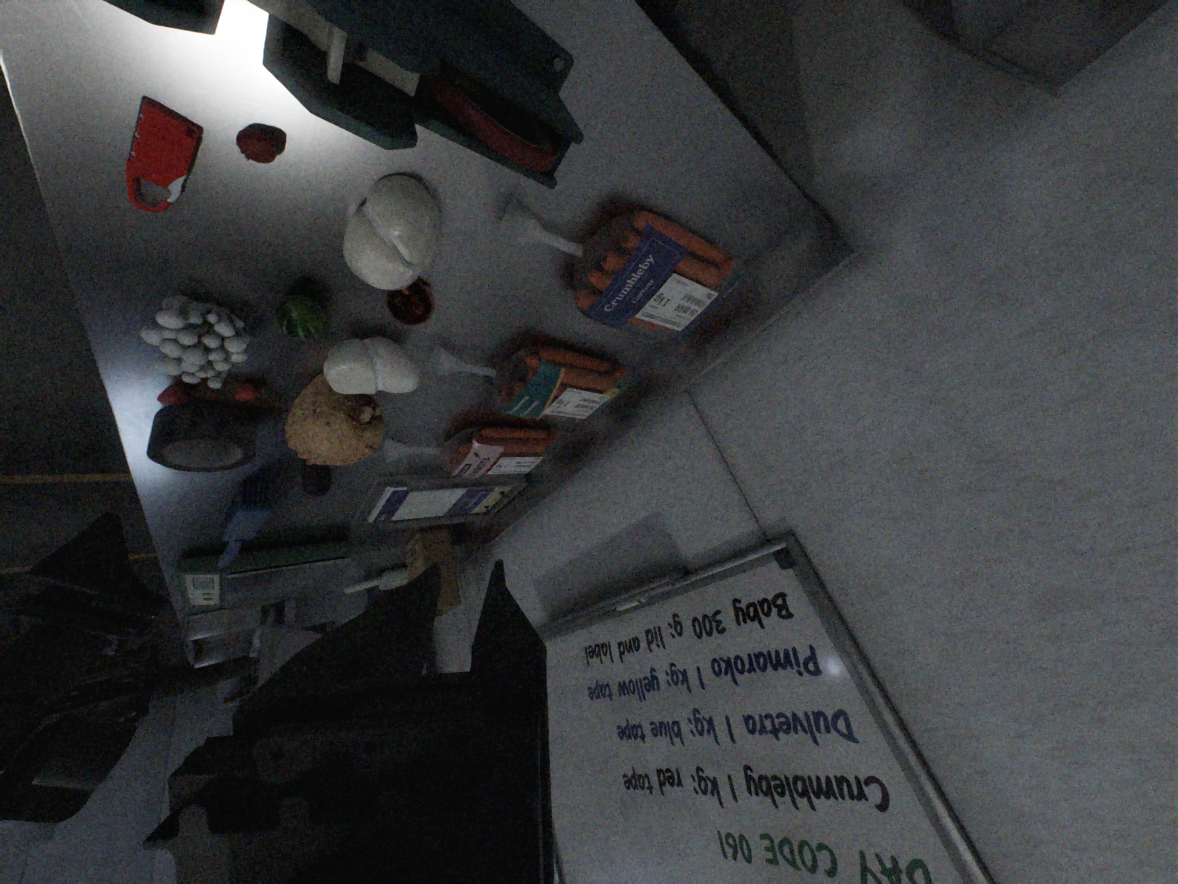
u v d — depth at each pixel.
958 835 0.428
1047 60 0.395
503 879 0.082
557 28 0.306
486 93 0.285
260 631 1.315
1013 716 0.414
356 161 0.340
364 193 0.363
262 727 0.095
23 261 1.054
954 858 0.436
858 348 0.543
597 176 0.419
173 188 0.310
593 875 0.846
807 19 0.626
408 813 0.081
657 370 0.751
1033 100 0.433
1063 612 0.394
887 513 0.506
